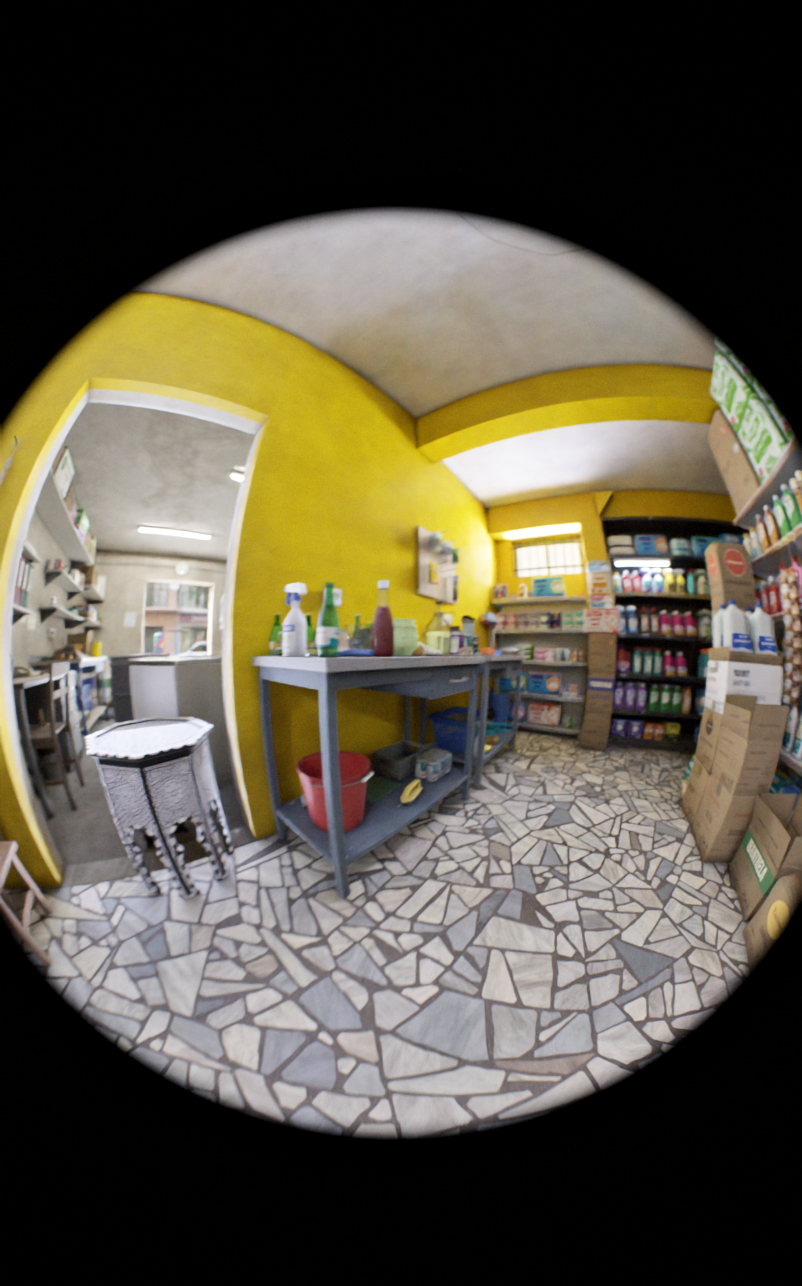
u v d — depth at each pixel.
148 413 0.766
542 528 2.490
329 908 0.666
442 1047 0.177
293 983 0.350
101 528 1.898
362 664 0.713
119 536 2.315
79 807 0.670
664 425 0.712
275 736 1.076
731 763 0.468
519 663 2.098
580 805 1.202
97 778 1.008
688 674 1.668
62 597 1.424
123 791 0.478
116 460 1.023
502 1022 0.222
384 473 1.473
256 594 0.972
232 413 0.731
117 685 1.355
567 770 1.683
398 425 1.535
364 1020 0.264
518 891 0.706
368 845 0.823
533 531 2.608
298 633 0.796
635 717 2.096
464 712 2.113
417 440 1.709
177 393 0.466
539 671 2.828
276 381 0.773
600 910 0.498
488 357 0.915
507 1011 0.253
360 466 1.313
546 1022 0.181
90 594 2.173
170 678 0.961
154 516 2.228
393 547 1.592
